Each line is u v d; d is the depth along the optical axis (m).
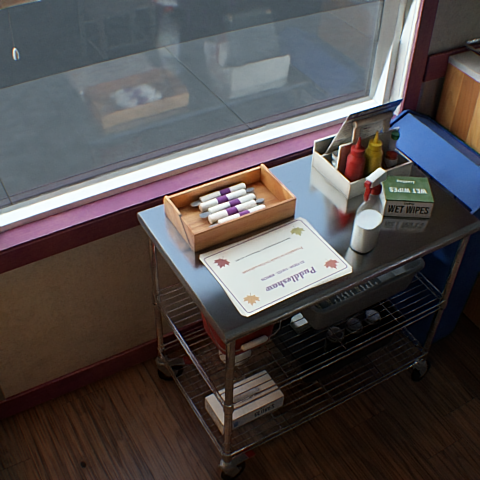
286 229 1.999
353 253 1.938
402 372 2.683
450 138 2.480
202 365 2.679
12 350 2.272
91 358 2.521
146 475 2.312
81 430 2.432
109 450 2.378
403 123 2.499
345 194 2.116
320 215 2.055
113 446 2.391
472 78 2.427
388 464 2.376
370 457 2.396
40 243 2.026
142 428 2.453
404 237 1.996
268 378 2.326
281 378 2.408
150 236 1.999
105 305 2.381
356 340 2.458
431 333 2.424
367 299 2.212
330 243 1.965
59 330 2.335
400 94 2.521
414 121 2.485
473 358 2.742
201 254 1.911
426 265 2.520
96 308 2.366
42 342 2.327
